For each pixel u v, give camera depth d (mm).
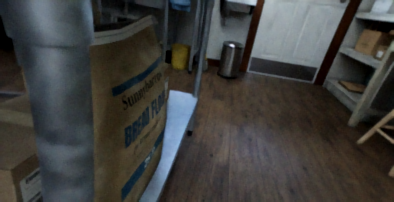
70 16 161
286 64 2888
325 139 1679
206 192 1047
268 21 2718
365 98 1827
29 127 589
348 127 1926
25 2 149
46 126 190
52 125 190
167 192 1014
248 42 2816
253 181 1161
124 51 483
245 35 2802
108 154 430
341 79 2800
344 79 2796
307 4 2611
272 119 1828
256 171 1232
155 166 708
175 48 2499
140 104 502
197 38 2885
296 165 1342
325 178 1288
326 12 2627
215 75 2635
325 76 2877
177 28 2868
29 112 645
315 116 2020
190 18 2802
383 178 1390
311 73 2899
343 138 1740
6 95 1528
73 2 160
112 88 405
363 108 1860
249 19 2727
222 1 2687
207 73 2655
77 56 178
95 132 398
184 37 2901
